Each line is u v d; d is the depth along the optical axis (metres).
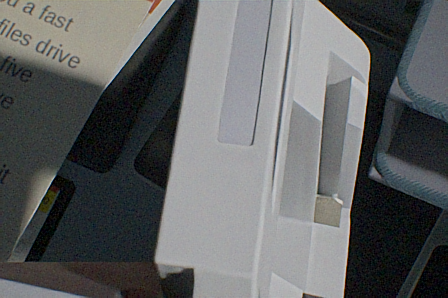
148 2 0.301
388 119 0.265
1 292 0.126
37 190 0.277
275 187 0.164
